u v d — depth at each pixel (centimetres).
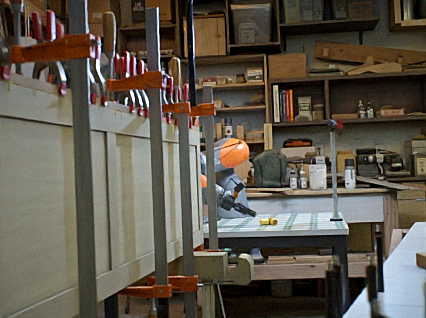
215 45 523.8
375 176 501.5
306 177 488.7
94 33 526.0
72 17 116.1
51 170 125.5
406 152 525.9
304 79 520.6
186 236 192.4
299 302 479.3
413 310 109.5
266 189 416.3
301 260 416.7
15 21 117.6
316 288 530.0
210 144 232.2
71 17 116.1
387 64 514.2
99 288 146.0
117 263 158.5
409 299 118.6
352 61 534.2
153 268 188.7
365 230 483.6
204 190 297.0
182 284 191.4
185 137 192.9
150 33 164.0
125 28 538.5
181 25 532.3
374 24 517.4
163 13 535.1
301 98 543.3
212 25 524.4
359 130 539.4
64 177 131.4
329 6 544.1
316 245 271.5
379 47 530.1
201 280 219.7
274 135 547.6
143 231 182.7
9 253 108.2
